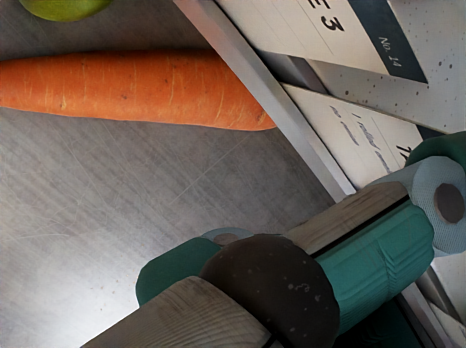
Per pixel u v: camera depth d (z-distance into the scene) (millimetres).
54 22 300
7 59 298
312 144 207
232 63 196
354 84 183
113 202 364
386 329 68
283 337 56
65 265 370
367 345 67
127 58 289
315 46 138
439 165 69
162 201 379
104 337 58
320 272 60
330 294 59
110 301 397
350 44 120
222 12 170
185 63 295
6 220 339
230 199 401
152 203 376
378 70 119
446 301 273
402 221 65
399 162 157
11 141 320
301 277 58
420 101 200
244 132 382
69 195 350
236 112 310
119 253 383
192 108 302
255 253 61
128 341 54
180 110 302
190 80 294
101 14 309
